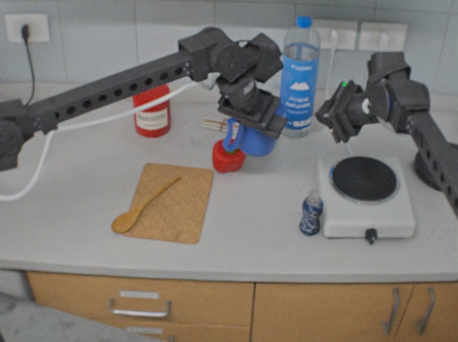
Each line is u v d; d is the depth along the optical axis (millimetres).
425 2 1575
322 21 1608
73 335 1269
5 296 1335
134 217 1396
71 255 1323
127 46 1671
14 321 1285
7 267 1320
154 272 1313
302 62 1504
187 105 1751
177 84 1739
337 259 1339
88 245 1348
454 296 1397
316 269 1317
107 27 1635
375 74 1073
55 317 1302
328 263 1330
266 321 1449
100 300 1412
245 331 1476
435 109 1763
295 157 1594
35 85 1729
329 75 1683
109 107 1735
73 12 1607
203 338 1497
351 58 1685
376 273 1311
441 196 1495
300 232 1398
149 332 1484
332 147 1629
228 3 1591
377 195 1390
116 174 1527
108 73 1724
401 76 1079
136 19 1621
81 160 1562
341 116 1132
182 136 1646
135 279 1360
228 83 1145
